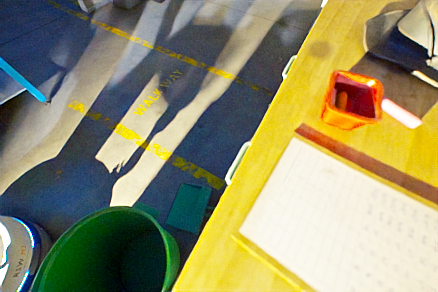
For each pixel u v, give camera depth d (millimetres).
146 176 1226
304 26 2186
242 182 300
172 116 1478
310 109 381
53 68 1713
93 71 1713
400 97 403
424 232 268
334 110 314
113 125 1421
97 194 1160
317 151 327
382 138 350
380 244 258
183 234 1061
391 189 297
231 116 1494
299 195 287
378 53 469
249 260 247
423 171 319
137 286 935
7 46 1831
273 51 1938
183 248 1027
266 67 1807
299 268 240
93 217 632
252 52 1920
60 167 1242
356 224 269
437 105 392
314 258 246
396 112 367
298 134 349
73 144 1330
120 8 2272
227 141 1377
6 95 1321
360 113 353
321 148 331
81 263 690
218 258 247
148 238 1041
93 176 1216
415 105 392
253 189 295
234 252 251
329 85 344
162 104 1537
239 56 1881
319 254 249
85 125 1414
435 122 371
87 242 693
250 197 288
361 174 308
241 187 296
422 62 442
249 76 1736
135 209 620
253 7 2381
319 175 305
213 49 1927
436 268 248
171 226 1080
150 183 1204
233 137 1395
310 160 318
